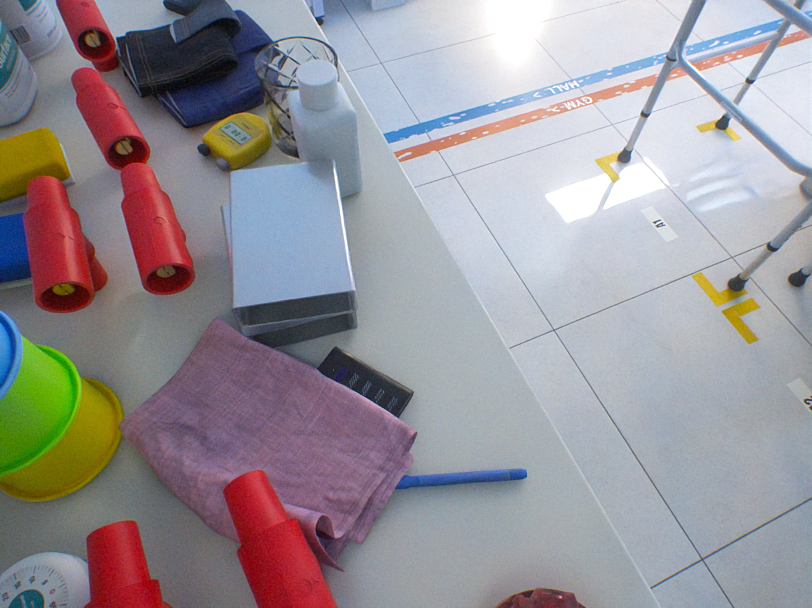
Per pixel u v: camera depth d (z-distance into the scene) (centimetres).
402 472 42.8
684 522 119.5
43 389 35.8
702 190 170.2
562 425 130.2
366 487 41.3
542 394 134.1
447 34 208.8
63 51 70.1
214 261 53.9
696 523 119.4
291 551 33.0
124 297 51.5
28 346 35.4
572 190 169.0
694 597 112.0
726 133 183.7
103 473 43.2
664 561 115.4
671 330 144.2
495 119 184.8
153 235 44.6
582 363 138.7
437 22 212.6
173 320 50.4
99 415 42.5
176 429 43.5
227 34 68.8
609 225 162.1
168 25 73.0
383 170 60.6
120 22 73.6
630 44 208.1
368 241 55.5
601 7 220.3
